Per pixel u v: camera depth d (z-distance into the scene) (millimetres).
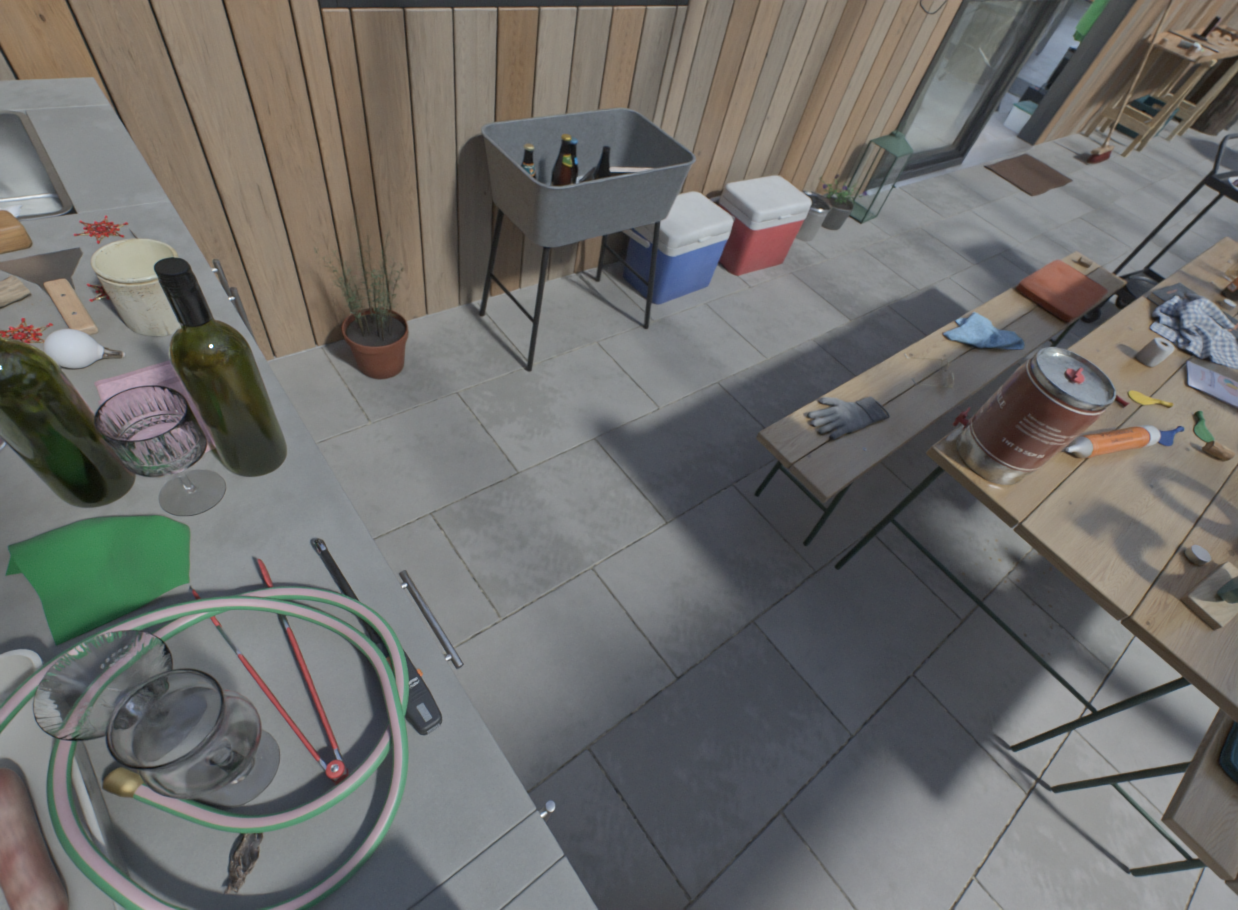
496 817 609
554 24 1824
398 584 736
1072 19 8684
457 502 1858
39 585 649
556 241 1884
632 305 2617
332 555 741
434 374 2154
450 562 1734
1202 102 5646
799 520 2081
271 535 741
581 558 1826
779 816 1497
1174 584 1178
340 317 2094
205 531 727
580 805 1426
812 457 1614
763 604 1853
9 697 535
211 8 1338
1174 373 1685
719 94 2439
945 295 3211
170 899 526
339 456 1872
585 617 1715
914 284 3217
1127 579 1161
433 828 593
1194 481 1391
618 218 1972
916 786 1609
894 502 2221
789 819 1497
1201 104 5653
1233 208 5011
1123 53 4766
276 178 1656
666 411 2270
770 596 1875
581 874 1344
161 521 694
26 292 875
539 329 2406
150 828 552
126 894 475
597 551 1852
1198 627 1123
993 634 1954
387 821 571
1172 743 1842
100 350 829
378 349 1954
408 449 1939
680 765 1524
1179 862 1467
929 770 1642
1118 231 4235
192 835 554
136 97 1366
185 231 1038
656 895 1347
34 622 634
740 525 2018
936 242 3570
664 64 2180
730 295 2810
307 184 1716
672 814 1453
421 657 689
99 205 1034
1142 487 1340
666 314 2626
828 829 1501
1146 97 5744
